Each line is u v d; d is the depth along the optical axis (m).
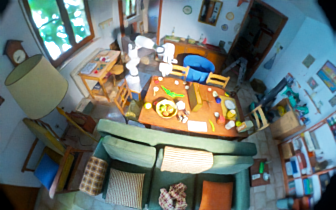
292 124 1.433
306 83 1.370
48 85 0.449
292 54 1.728
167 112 1.201
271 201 1.065
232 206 0.864
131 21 3.331
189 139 1.039
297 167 1.215
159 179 1.066
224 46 2.501
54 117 1.326
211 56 2.390
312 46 1.093
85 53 1.791
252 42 3.716
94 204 1.035
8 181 0.411
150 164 1.016
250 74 2.969
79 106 1.789
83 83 1.821
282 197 1.057
